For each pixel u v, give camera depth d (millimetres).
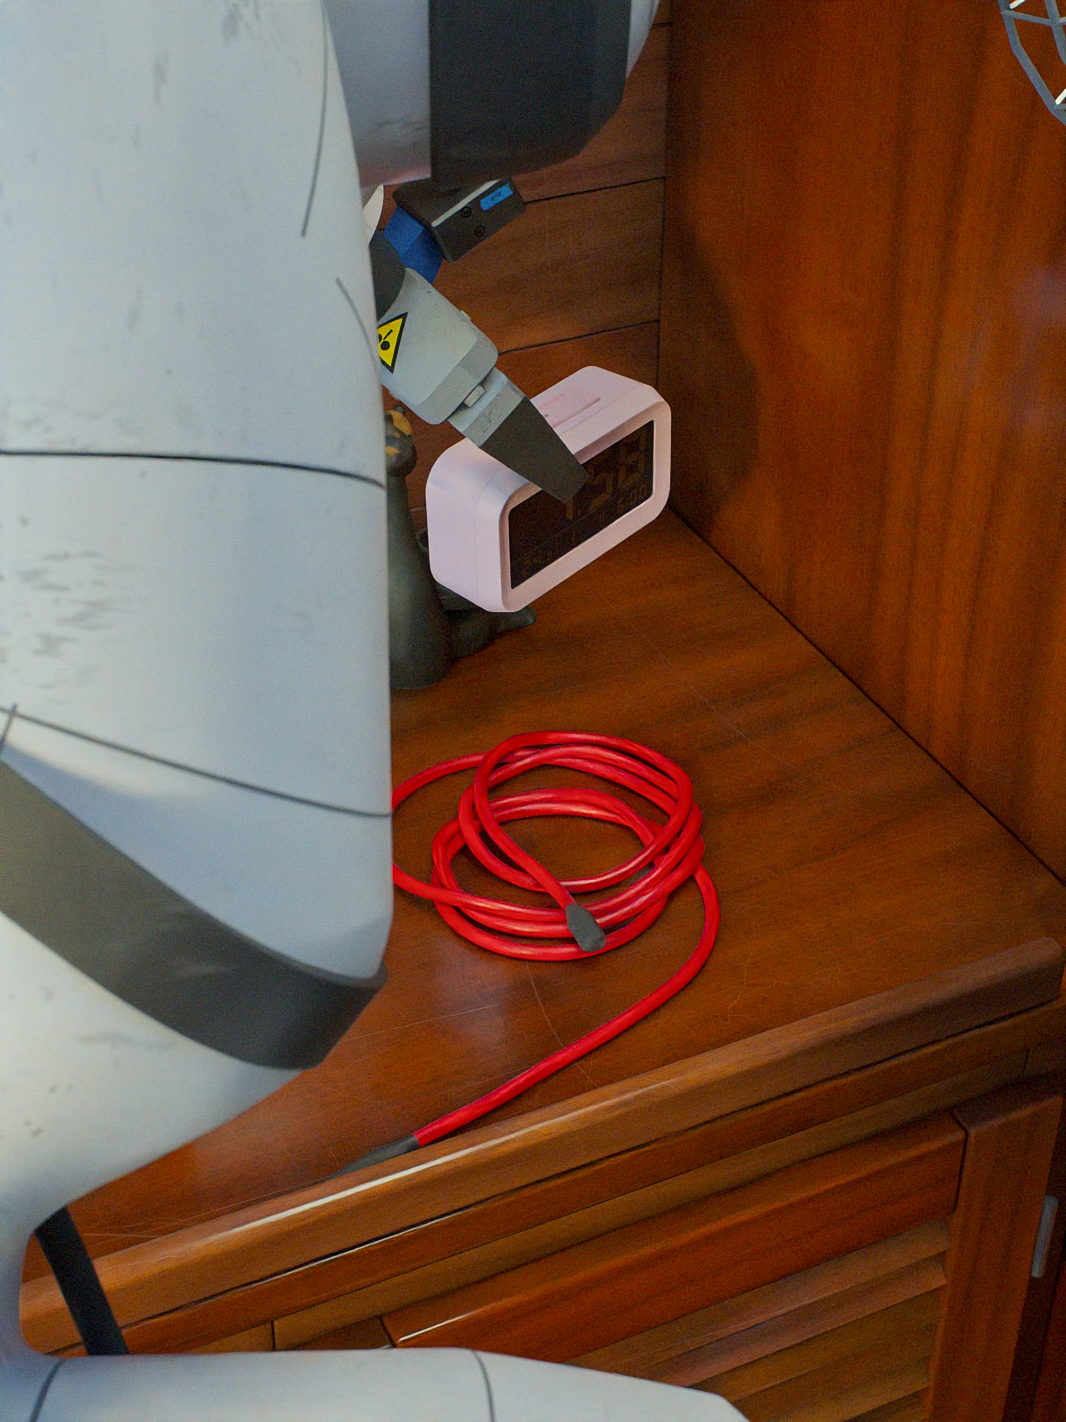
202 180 320
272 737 324
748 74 1171
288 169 332
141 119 316
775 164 1169
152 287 314
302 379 330
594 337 1323
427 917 1063
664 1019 1007
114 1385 354
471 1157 899
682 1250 994
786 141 1153
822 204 1137
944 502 1102
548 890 1061
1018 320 1010
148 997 309
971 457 1071
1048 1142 1076
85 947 305
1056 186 962
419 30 409
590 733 1173
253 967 315
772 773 1157
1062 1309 1191
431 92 419
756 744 1177
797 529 1244
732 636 1261
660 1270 995
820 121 1119
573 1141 919
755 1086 952
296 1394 350
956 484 1089
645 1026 1003
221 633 318
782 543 1264
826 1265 1063
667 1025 1003
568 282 1295
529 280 1282
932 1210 1064
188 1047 318
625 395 1096
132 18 318
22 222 309
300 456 329
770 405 1237
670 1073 935
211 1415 345
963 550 1098
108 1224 908
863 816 1128
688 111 1239
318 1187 883
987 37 980
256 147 327
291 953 327
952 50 1005
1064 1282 1183
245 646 321
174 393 315
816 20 1100
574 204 1269
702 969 1034
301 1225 874
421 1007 1012
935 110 1028
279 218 329
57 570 308
